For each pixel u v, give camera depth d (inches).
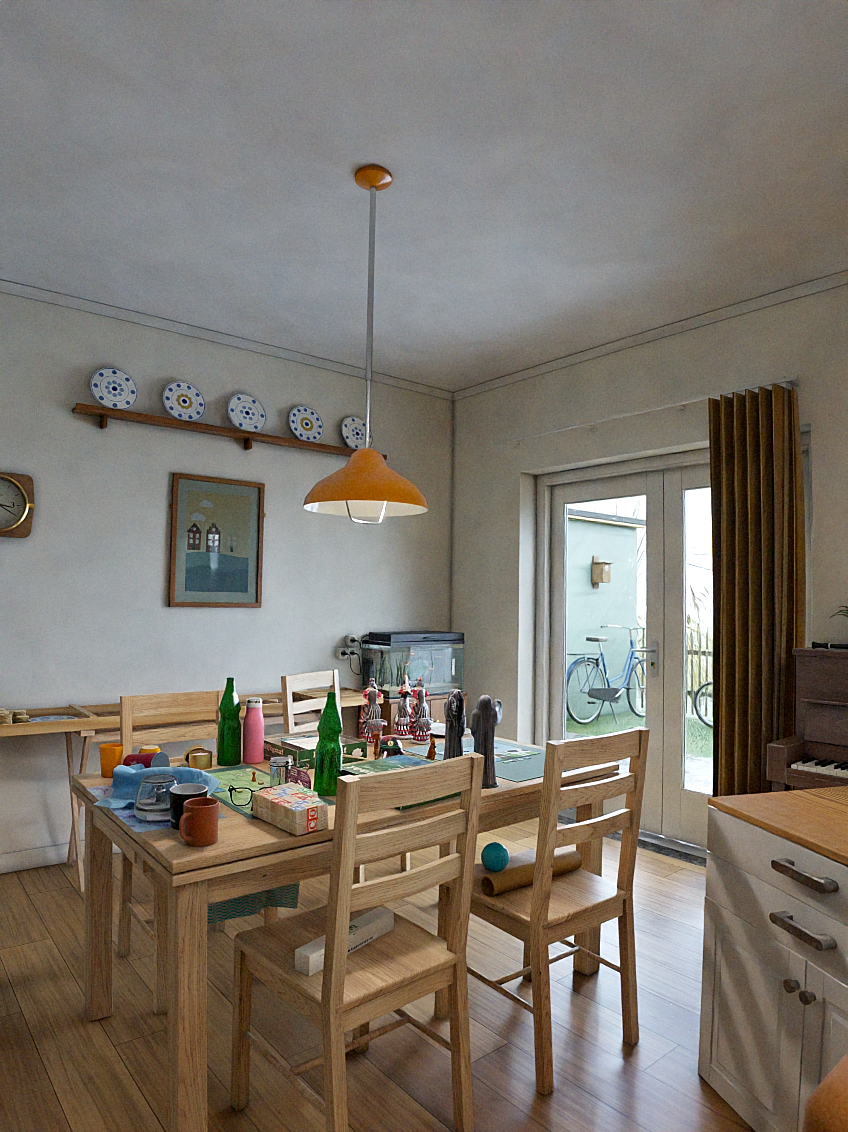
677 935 106.99
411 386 189.63
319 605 170.35
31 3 64.90
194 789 69.45
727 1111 67.60
